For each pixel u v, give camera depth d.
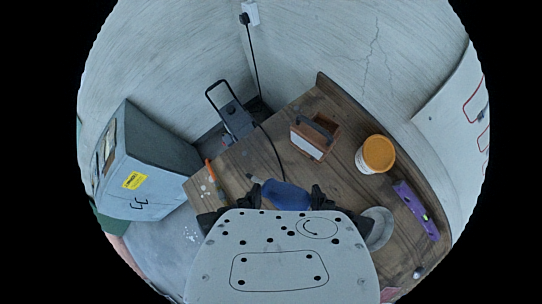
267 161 0.471
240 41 0.967
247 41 0.887
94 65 0.233
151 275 0.643
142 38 0.466
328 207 0.123
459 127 0.151
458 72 0.110
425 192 0.327
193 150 1.366
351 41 0.331
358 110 0.455
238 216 0.095
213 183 0.449
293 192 0.159
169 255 0.935
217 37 0.826
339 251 0.057
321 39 0.413
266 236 0.072
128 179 0.504
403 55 0.232
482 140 0.077
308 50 0.501
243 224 0.084
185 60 0.788
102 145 0.442
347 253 0.055
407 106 0.299
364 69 0.358
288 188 0.165
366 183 0.416
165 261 0.879
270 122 0.526
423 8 0.115
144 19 0.393
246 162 0.473
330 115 0.522
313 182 0.434
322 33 0.392
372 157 0.369
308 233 0.075
